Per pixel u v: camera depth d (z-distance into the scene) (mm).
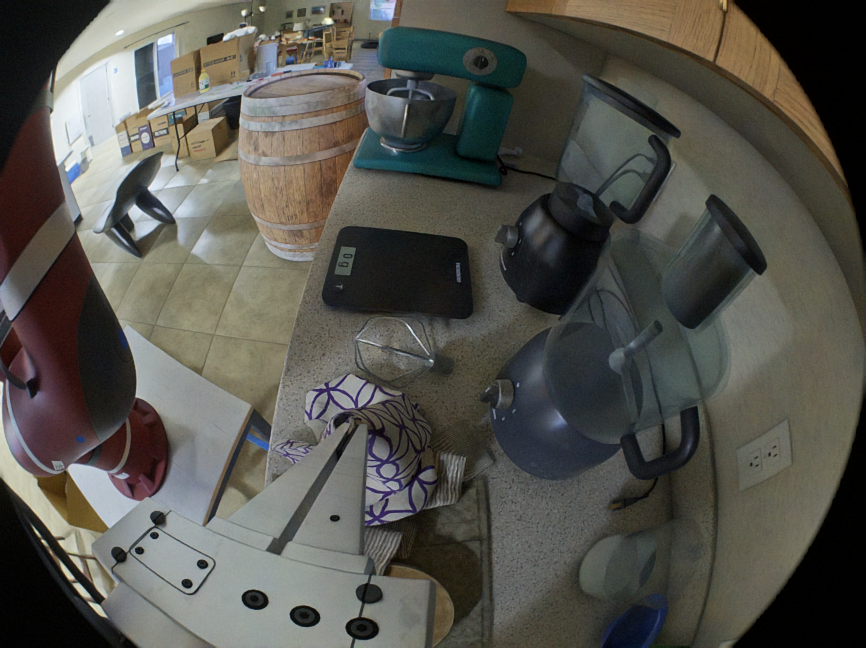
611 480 372
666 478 374
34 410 78
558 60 597
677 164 411
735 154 248
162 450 387
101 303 153
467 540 314
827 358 93
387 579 59
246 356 1346
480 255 572
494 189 710
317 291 480
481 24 538
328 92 974
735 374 293
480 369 448
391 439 234
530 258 458
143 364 470
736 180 265
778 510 111
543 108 746
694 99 299
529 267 466
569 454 295
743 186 251
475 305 508
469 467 366
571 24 293
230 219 1821
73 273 112
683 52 97
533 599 270
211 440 435
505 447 364
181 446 412
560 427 293
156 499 341
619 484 369
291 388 392
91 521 442
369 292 470
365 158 650
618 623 192
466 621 248
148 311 1356
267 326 1448
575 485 366
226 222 1802
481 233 608
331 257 498
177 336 1322
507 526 331
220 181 2062
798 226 143
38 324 78
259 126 1002
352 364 425
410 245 534
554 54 582
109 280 1401
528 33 540
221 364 1299
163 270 1523
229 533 76
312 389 396
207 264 1597
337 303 451
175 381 472
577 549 312
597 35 284
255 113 962
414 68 506
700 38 63
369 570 73
